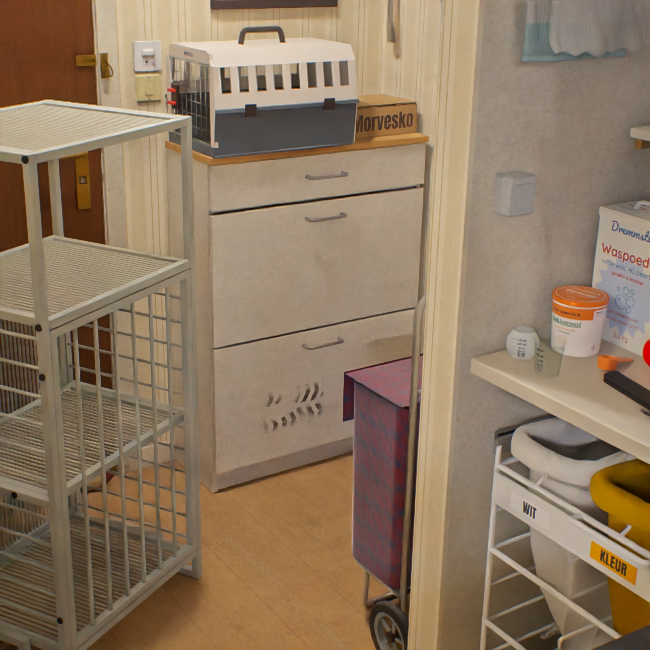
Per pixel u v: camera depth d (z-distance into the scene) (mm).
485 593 2325
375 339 3529
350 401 2620
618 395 1965
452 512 2261
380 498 2559
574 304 2094
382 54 3560
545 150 2094
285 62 3025
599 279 2216
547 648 2593
